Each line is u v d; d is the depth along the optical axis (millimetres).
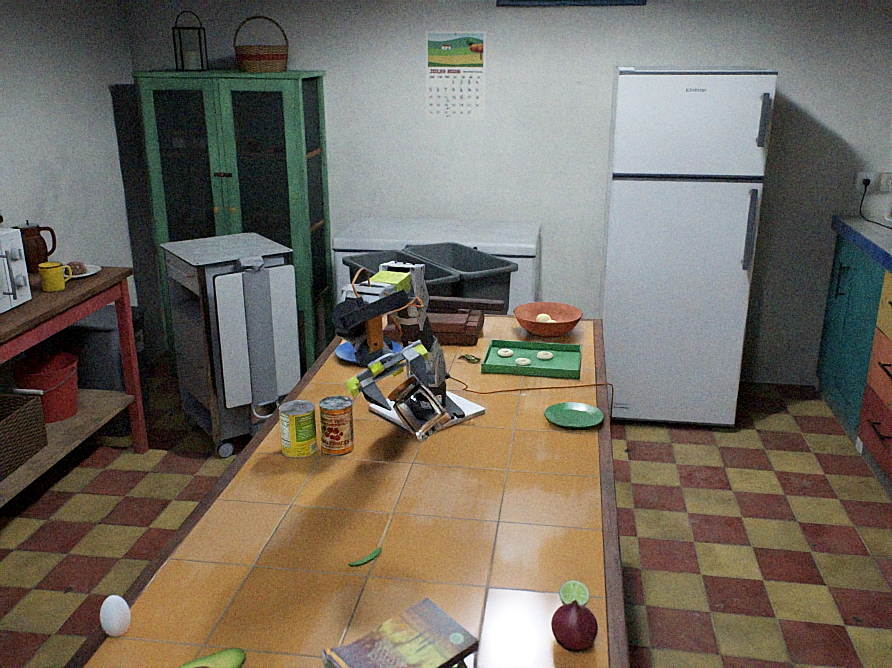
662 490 3436
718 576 2892
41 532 3153
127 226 4478
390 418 1988
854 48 3944
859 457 3713
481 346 2475
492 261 3521
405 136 4374
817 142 4095
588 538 1526
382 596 1368
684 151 3554
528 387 2184
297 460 1807
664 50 4063
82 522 3219
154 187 4217
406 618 1191
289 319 3583
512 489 1691
